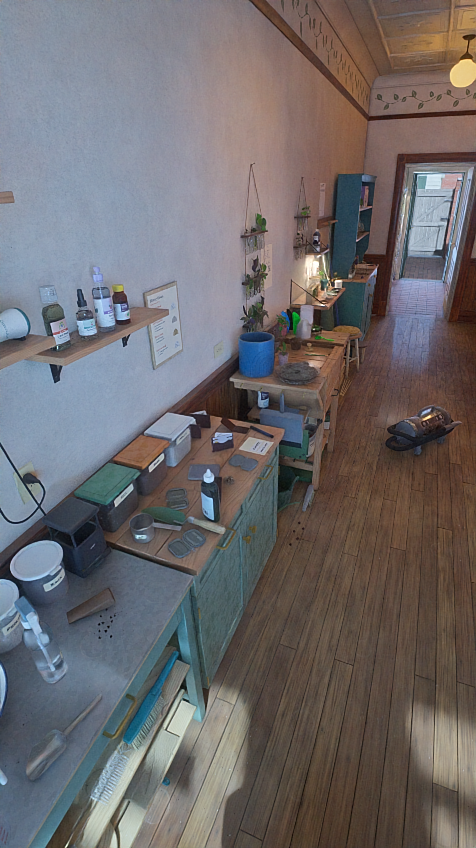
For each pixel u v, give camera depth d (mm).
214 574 1435
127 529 1376
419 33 3627
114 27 1171
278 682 1688
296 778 1394
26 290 1071
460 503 2616
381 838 1243
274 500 2071
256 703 1618
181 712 1478
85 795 1047
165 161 1521
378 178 5646
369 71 4717
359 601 2015
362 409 3767
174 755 1367
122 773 1064
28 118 981
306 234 3498
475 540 2336
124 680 939
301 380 2187
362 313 4656
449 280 6387
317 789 1364
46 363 1176
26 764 793
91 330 1152
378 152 5500
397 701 1605
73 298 1227
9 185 971
